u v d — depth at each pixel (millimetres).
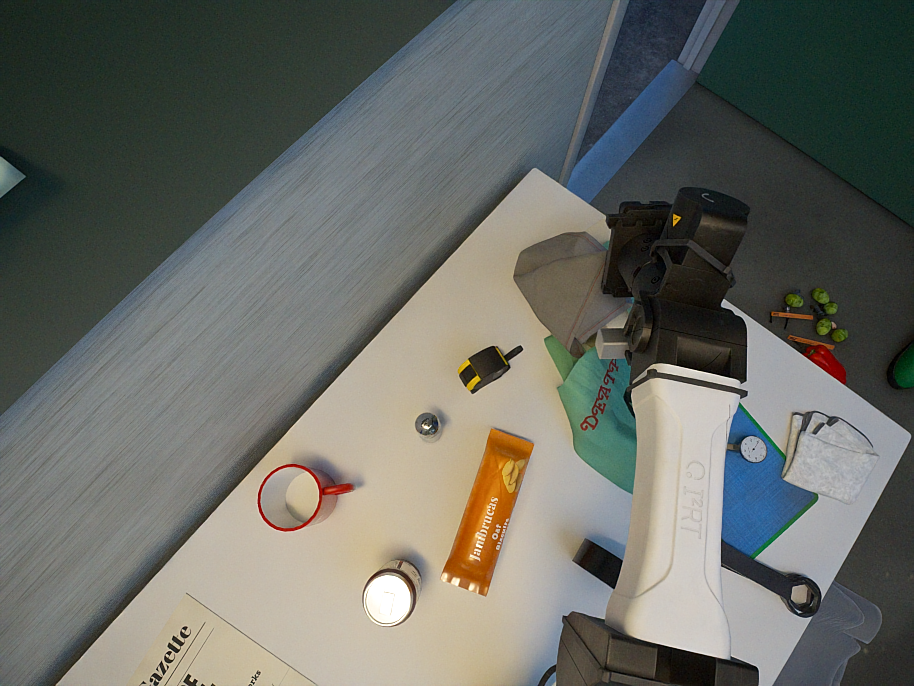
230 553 681
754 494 700
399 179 561
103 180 274
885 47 1329
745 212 368
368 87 418
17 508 398
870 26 1318
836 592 829
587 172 1710
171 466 562
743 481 705
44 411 358
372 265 650
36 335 301
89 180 267
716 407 333
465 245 817
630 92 1815
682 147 1741
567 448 722
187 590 667
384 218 593
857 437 712
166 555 713
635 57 1864
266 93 326
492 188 825
